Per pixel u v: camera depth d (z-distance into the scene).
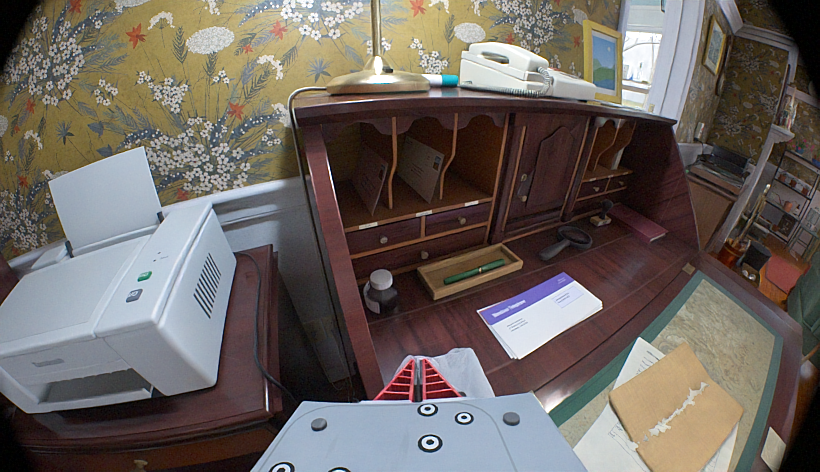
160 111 0.363
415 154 0.496
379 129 0.324
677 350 0.282
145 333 0.203
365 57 0.466
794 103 1.220
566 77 0.383
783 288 1.157
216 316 0.343
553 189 0.528
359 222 0.399
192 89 0.372
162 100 0.356
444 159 0.412
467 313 0.396
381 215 0.416
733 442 0.161
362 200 0.464
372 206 0.419
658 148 0.563
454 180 0.540
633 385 0.254
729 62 1.102
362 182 0.477
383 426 0.082
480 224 0.498
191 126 0.404
